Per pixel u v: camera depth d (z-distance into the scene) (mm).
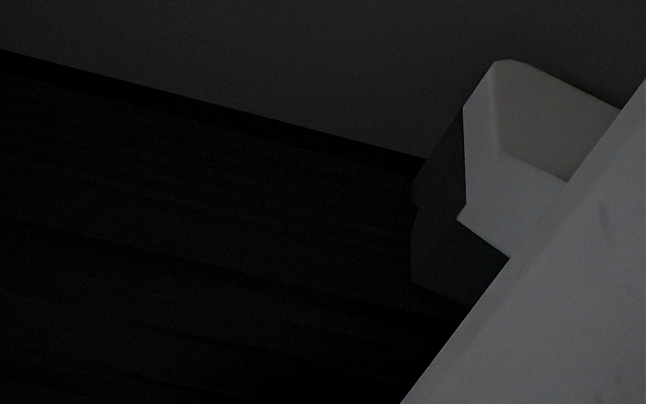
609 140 100
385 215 158
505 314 102
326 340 146
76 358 140
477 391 102
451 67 164
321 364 145
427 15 160
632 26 162
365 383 147
